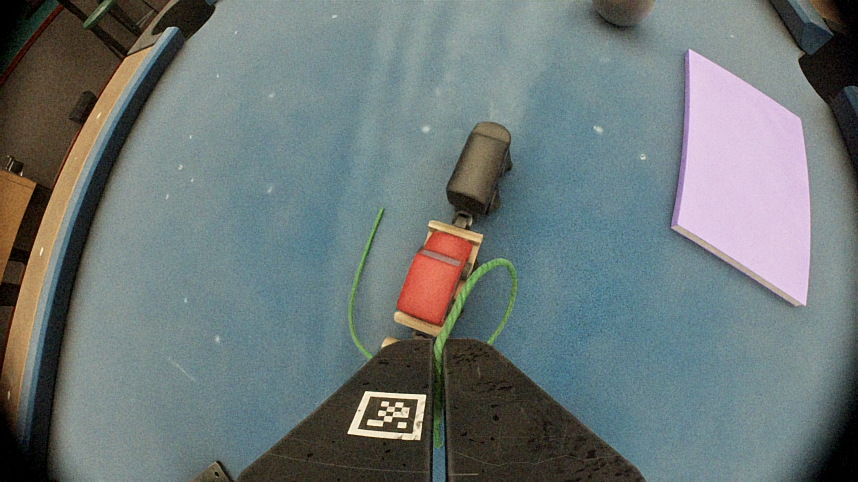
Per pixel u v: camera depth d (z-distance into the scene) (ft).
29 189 2.495
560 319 0.578
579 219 0.631
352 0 0.998
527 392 0.200
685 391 0.474
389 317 0.629
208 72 1.029
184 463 0.563
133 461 0.573
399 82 0.810
